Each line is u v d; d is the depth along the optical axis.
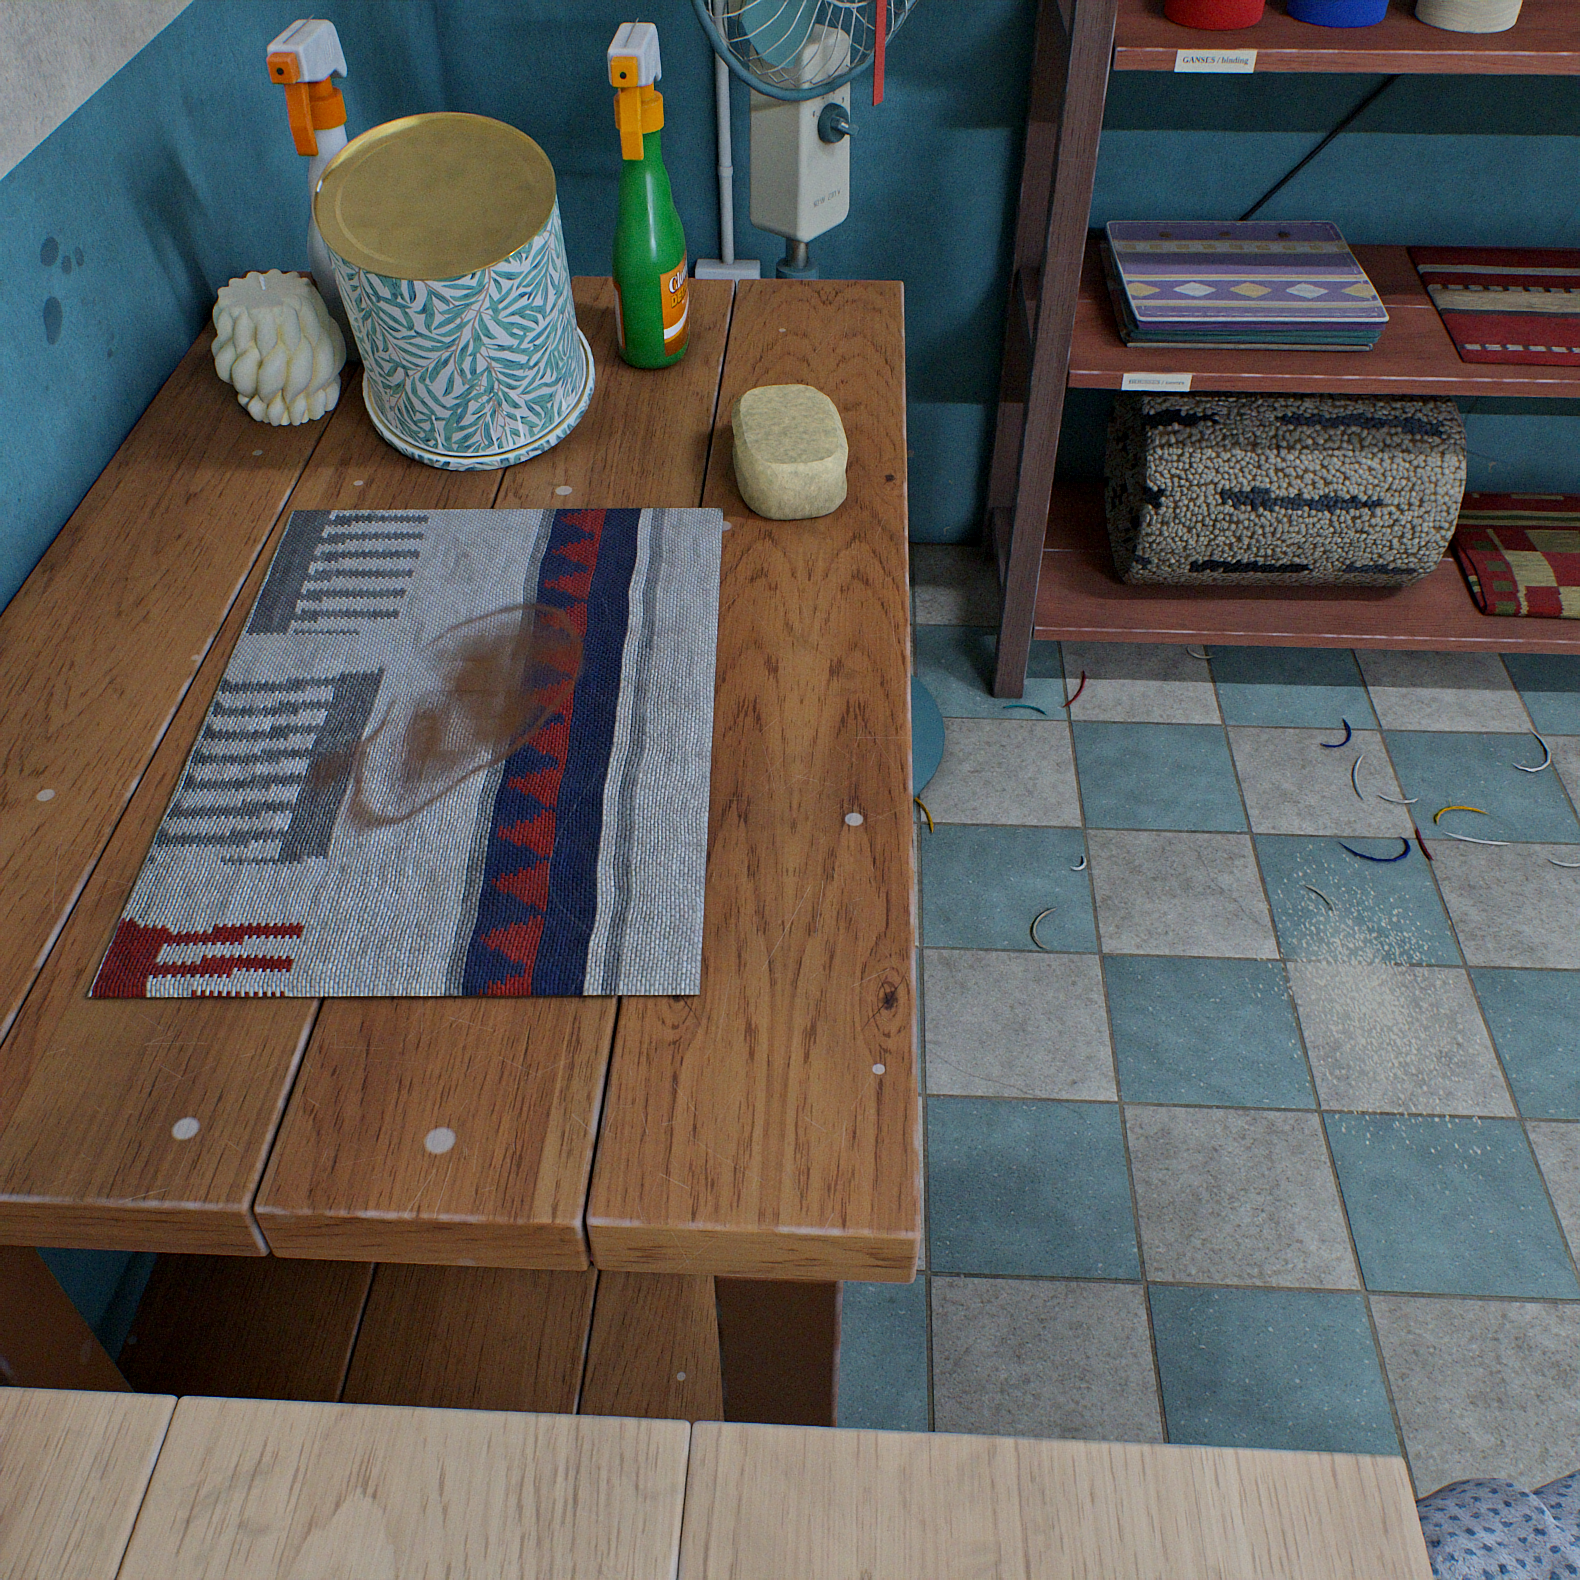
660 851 0.743
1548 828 1.825
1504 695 2.005
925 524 2.250
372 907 0.717
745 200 1.924
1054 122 1.792
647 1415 1.007
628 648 0.860
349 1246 0.622
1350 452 1.791
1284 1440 1.290
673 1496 0.523
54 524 0.967
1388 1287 1.391
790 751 0.803
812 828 0.760
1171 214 1.909
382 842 0.748
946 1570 0.505
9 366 0.910
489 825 0.757
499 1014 0.677
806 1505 0.520
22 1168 0.620
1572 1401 1.314
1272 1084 1.557
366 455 1.023
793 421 0.975
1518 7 1.461
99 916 0.720
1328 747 1.933
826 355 1.122
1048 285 1.606
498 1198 0.609
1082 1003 1.634
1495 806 1.853
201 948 0.699
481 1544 0.512
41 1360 0.826
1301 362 1.685
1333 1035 1.601
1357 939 1.698
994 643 2.095
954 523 2.247
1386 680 2.029
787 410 0.985
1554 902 1.737
